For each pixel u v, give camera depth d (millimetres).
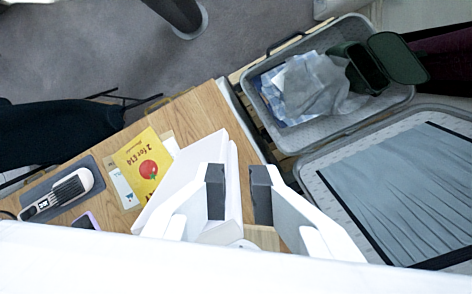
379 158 396
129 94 1214
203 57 1130
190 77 1141
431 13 582
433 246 261
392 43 425
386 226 303
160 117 377
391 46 429
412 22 642
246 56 1082
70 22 1319
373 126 452
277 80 551
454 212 279
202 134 360
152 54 1193
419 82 415
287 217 55
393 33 413
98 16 1278
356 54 540
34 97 1357
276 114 580
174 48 1166
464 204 280
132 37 1224
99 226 395
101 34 1269
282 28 1049
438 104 411
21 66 1388
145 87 1195
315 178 434
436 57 430
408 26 656
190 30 1045
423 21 605
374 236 302
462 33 382
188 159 288
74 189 365
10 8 1427
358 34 522
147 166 372
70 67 1307
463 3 502
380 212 322
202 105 362
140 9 1220
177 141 369
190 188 63
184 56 1152
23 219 366
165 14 735
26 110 599
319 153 476
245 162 343
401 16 685
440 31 486
